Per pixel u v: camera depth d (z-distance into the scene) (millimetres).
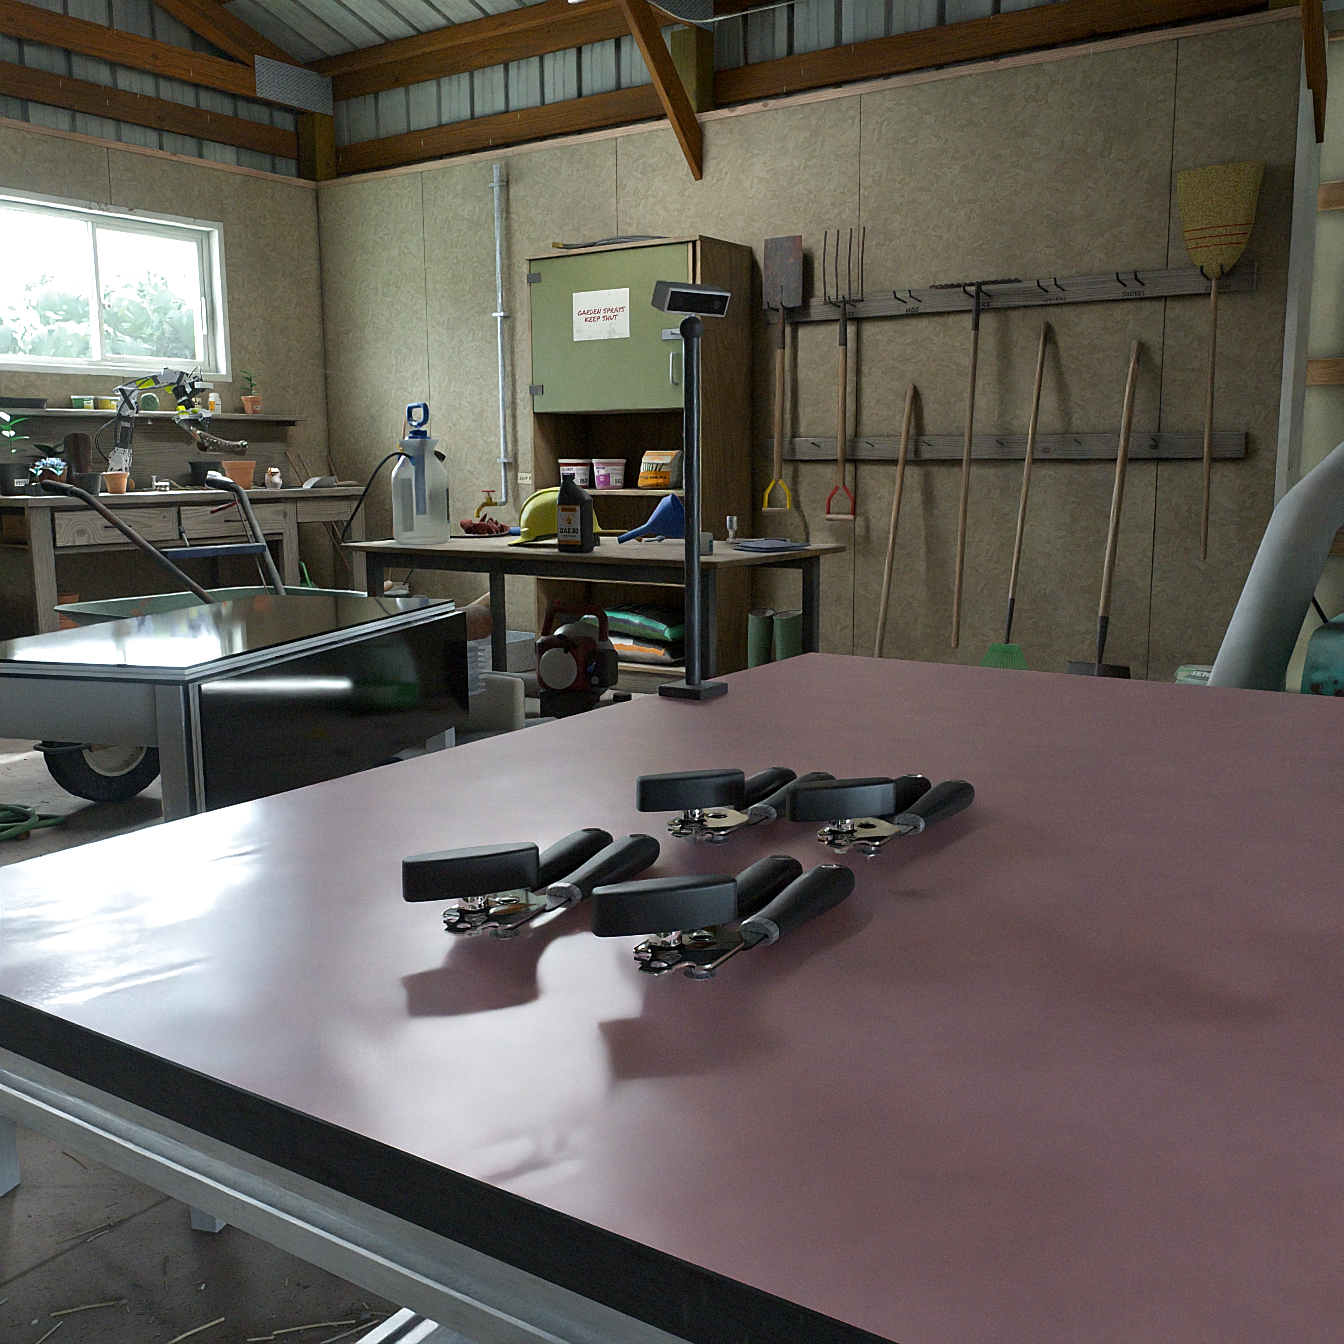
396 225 6806
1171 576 4858
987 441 5163
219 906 829
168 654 1758
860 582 5577
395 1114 565
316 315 7165
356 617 2153
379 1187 546
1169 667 4905
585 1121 558
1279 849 933
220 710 1697
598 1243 483
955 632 5147
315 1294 1652
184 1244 1759
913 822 956
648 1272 471
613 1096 579
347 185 6966
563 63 6328
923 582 5415
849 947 753
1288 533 3309
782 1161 525
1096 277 4849
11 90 5883
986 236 5080
